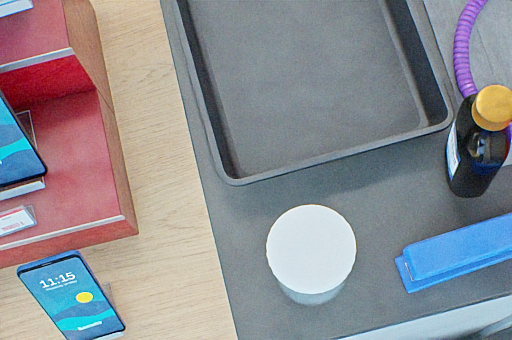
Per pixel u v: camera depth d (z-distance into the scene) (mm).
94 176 844
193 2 678
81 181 843
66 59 792
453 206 630
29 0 775
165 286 905
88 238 883
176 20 632
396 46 662
